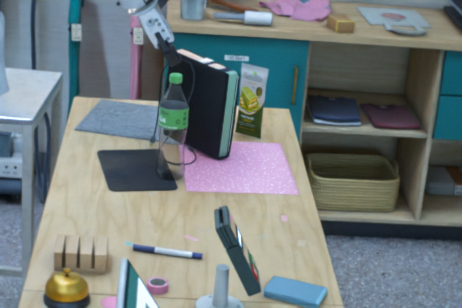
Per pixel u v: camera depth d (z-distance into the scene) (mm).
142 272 2098
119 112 2915
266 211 2405
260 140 2811
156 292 2021
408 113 4466
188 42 4080
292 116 4204
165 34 2539
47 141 4466
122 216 2325
